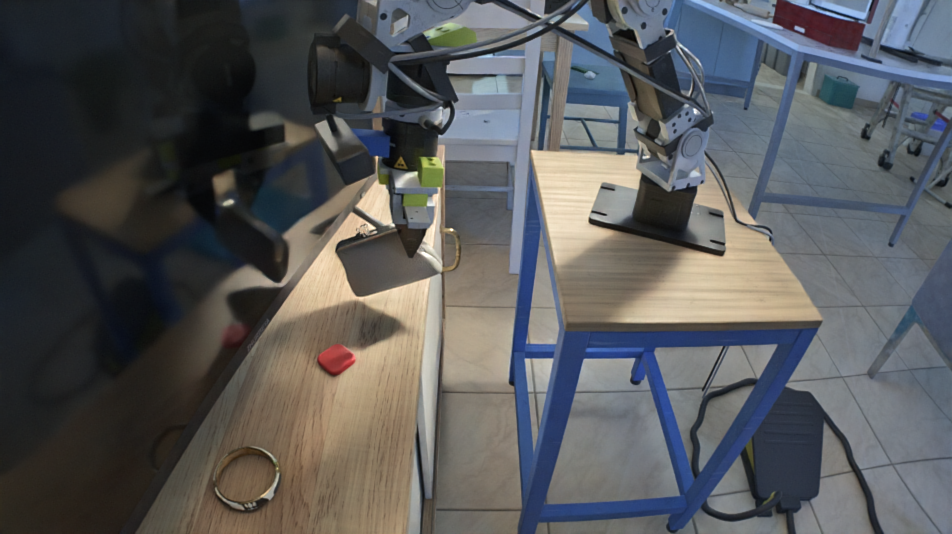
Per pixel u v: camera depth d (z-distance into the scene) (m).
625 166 0.915
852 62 1.438
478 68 1.288
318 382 0.529
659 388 1.149
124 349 0.310
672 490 1.068
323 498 0.420
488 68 1.291
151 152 0.314
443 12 0.415
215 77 0.368
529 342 1.454
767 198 1.802
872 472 1.053
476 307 1.564
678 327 0.588
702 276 0.656
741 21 1.776
